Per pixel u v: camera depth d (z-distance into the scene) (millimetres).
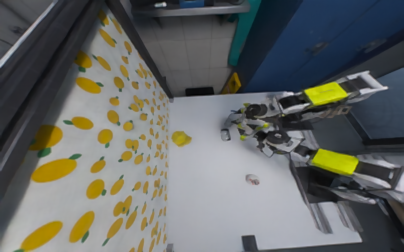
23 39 131
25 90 110
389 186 234
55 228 141
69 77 174
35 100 118
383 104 1587
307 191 509
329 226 466
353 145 1358
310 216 511
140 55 412
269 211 520
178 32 742
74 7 166
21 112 110
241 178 575
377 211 1098
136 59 383
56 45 139
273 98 356
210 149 636
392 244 1002
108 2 266
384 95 1649
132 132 318
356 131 1429
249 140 655
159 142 508
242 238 474
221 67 1087
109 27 272
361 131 1429
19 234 114
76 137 175
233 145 644
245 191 552
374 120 1489
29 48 128
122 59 308
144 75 430
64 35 149
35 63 119
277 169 591
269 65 664
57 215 144
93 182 194
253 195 545
